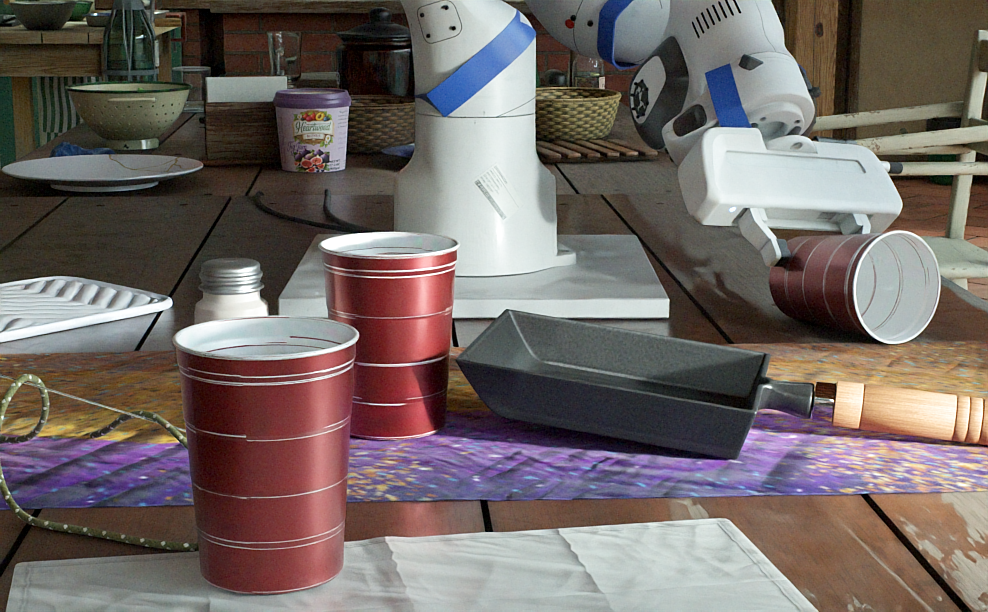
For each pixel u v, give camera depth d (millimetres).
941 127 8123
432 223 1543
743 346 1344
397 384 1066
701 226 1931
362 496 971
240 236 1850
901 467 1031
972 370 1270
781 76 1471
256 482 801
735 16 1504
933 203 7600
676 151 1501
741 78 1474
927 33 8285
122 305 1461
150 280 1607
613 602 817
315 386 799
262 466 799
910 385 1225
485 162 1525
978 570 862
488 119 1518
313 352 792
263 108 2567
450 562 867
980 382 1234
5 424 1117
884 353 1322
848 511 954
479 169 1525
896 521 936
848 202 1453
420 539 901
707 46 1511
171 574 849
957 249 3145
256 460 799
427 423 1082
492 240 1533
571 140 2910
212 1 5902
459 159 1525
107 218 1974
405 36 2901
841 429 1112
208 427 802
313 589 828
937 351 1329
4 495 938
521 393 1050
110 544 894
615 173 2502
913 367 1278
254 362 785
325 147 2489
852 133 8349
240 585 817
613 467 1030
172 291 1564
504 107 1521
